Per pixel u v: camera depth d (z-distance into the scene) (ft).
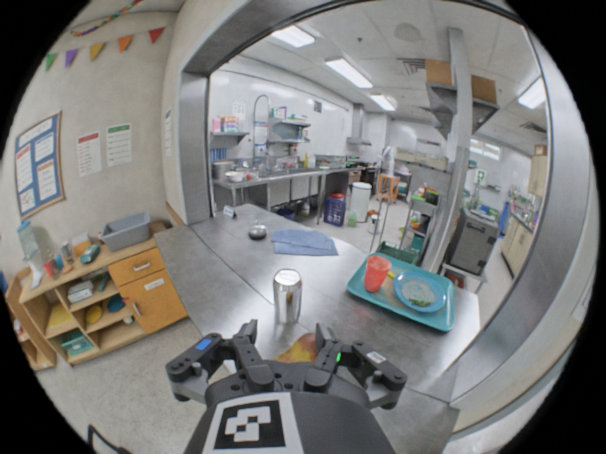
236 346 0.324
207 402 0.167
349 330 1.254
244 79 6.614
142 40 1.824
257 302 1.500
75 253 2.012
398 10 2.069
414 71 5.398
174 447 0.987
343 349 0.386
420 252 6.657
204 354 0.285
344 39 4.433
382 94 10.103
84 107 1.554
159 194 4.035
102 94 1.823
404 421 0.521
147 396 1.811
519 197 8.306
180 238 2.406
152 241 3.169
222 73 5.767
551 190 0.254
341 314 1.408
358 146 16.594
